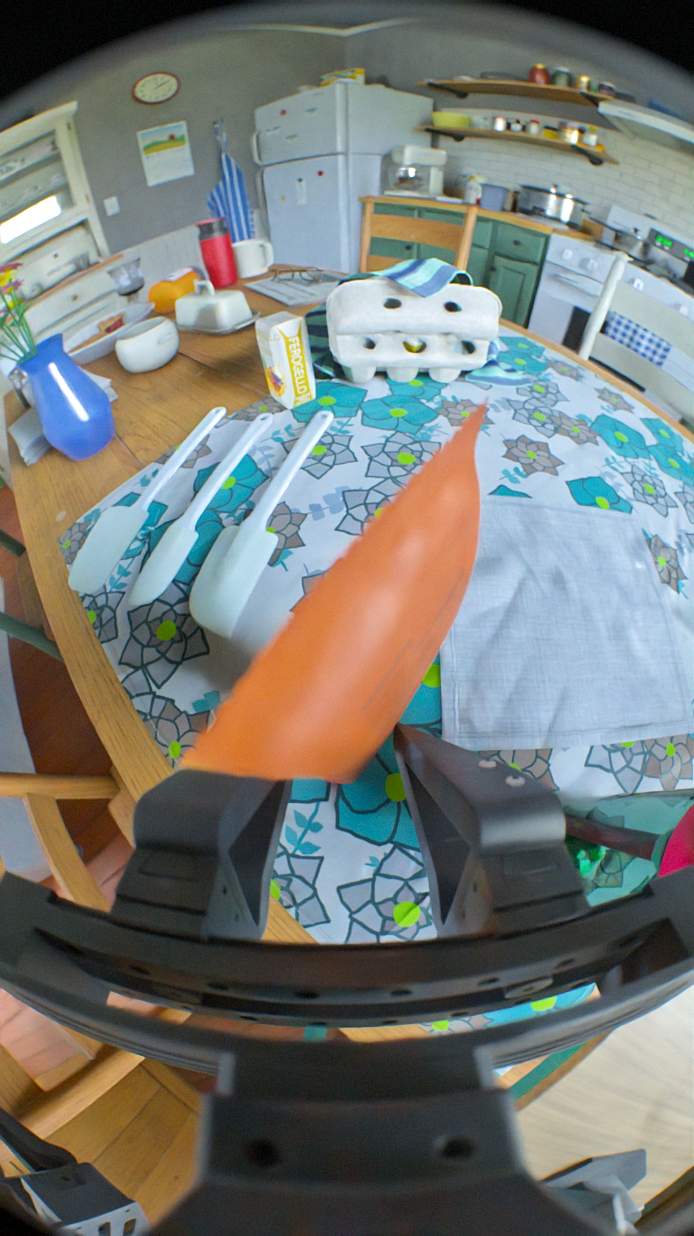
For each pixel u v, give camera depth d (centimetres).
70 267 78.4
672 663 25.0
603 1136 10.0
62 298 84.5
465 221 47.6
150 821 6.3
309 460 32.1
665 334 42.0
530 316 116.8
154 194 78.6
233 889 6.9
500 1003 5.6
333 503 30.1
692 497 32.5
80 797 43.6
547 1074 16.0
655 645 25.5
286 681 5.1
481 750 23.1
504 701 24.1
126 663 25.1
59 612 26.9
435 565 7.1
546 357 42.4
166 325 37.0
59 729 97.3
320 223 120.9
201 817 6.5
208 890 5.7
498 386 37.9
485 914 5.9
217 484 30.1
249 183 102.2
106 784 49.0
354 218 115.8
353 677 6.2
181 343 45.4
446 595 7.8
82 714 99.4
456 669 24.9
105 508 30.9
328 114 48.5
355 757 7.9
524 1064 14.6
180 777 7.9
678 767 22.1
